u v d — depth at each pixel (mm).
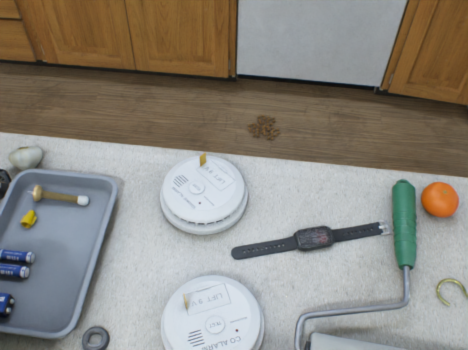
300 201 750
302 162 792
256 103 2188
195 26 1950
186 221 709
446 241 710
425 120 2133
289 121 2125
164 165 790
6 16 2016
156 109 2164
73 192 754
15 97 2208
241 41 1999
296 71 2082
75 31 2037
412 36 1859
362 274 679
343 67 2036
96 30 2021
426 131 2095
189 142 2052
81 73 2302
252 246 701
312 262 690
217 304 613
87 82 2266
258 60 2062
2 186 758
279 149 2032
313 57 2016
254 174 780
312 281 673
